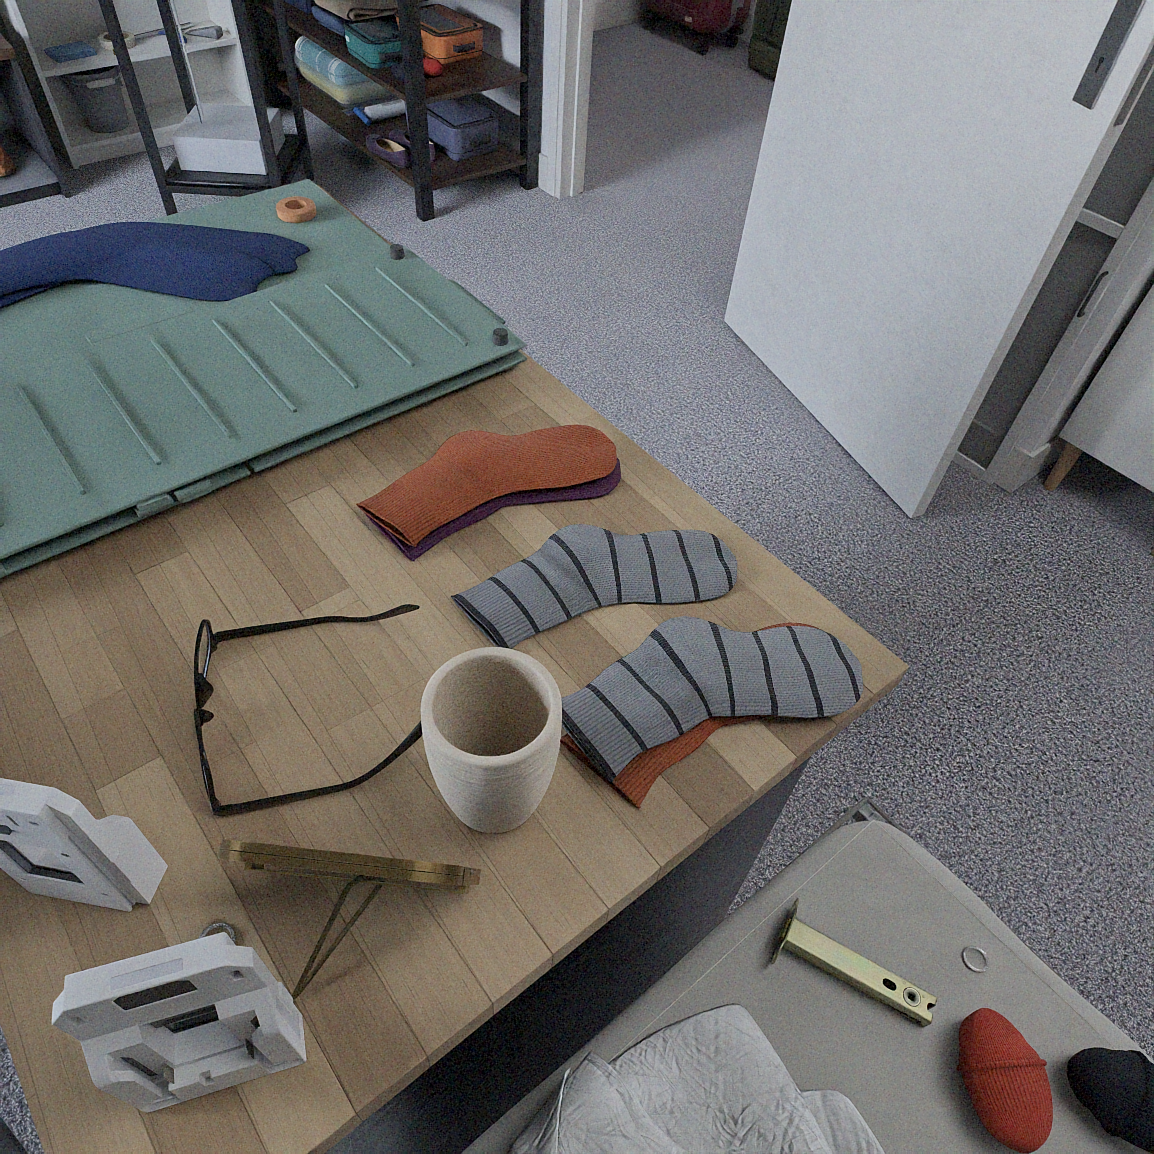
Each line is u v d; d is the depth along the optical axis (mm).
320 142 3145
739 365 2364
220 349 799
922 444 1885
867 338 1954
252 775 552
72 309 855
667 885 721
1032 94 1425
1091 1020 676
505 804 481
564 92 2696
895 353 1885
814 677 602
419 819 539
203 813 534
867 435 2046
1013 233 1530
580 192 2995
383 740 574
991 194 1550
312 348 807
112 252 900
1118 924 1395
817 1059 645
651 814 550
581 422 806
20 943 478
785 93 1982
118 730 568
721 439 2150
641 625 650
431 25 2704
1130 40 1261
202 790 544
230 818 533
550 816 545
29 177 2709
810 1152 571
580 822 543
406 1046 455
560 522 718
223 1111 432
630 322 2475
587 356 2353
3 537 633
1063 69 1365
